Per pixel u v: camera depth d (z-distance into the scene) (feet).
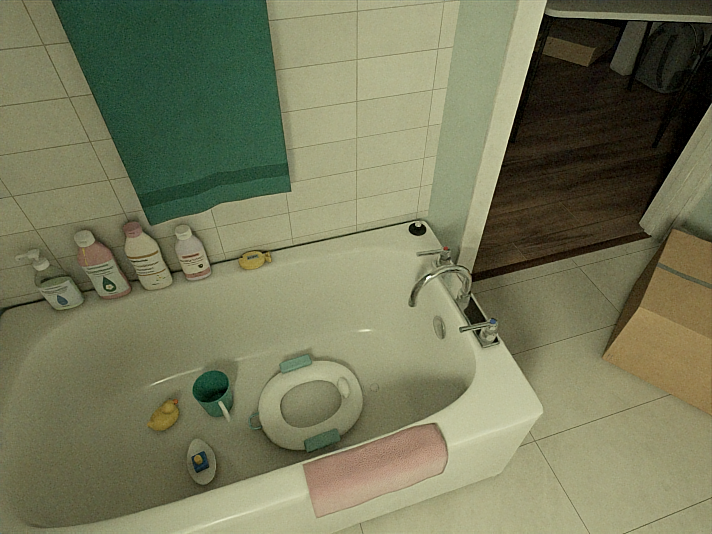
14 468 3.178
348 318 5.033
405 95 3.702
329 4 3.045
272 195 3.996
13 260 3.668
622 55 10.467
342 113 3.643
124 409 4.470
